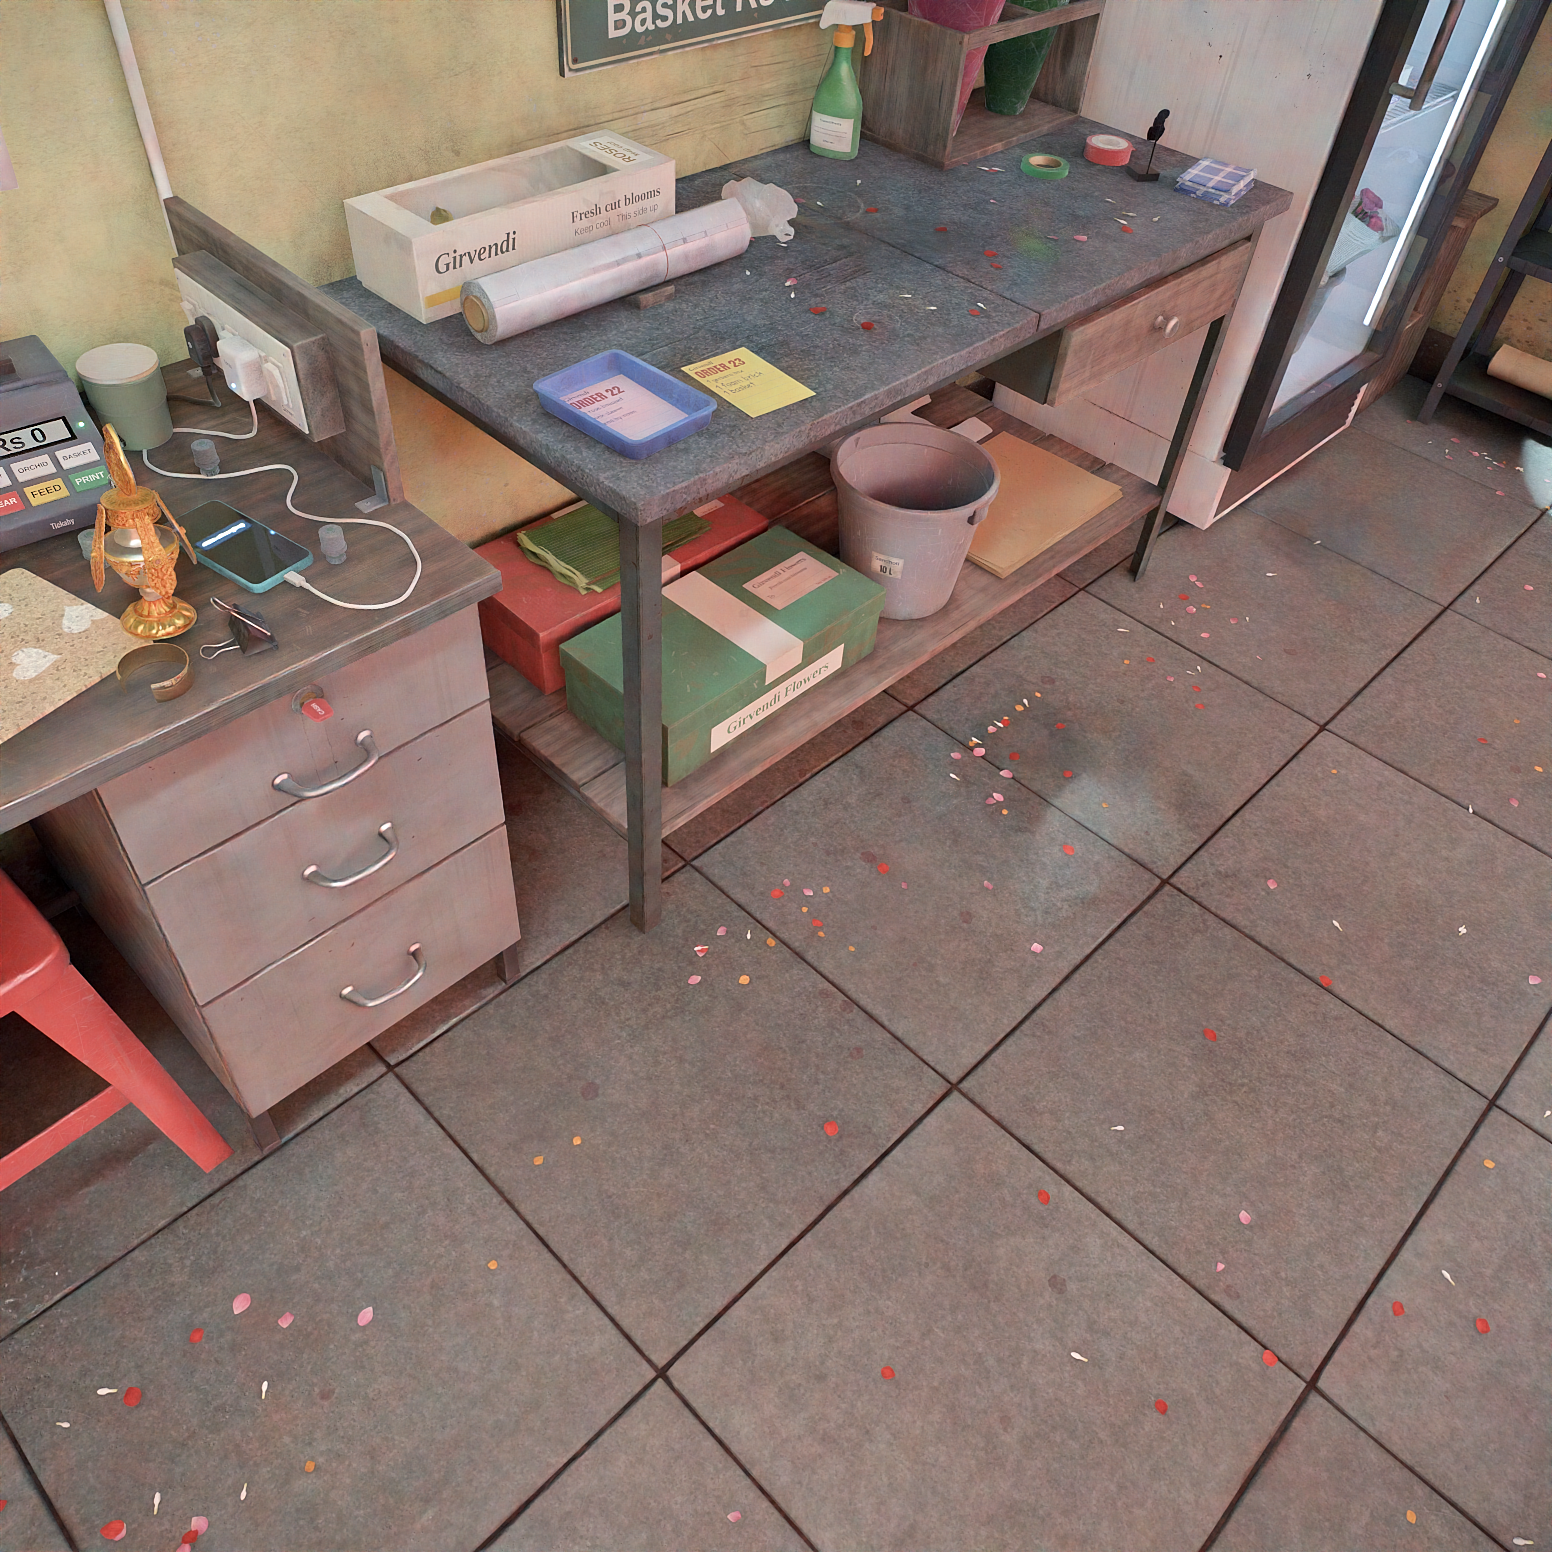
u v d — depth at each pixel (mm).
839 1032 1822
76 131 1335
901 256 1808
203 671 1159
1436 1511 1429
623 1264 1564
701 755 1870
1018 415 2945
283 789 1264
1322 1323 1571
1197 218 1984
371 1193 1605
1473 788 2275
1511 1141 1771
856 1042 1812
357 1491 1370
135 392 1349
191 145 1425
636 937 1916
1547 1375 1545
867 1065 1786
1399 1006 1922
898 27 1980
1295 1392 1511
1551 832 2209
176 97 1387
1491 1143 1767
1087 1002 1888
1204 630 2549
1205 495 2695
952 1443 1445
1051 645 2481
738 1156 1675
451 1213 1594
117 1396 1420
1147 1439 1462
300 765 1278
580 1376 1468
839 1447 1434
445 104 1619
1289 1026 1883
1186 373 2589
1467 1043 1883
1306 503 2913
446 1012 1800
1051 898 2026
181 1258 1532
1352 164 2176
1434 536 2852
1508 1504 1439
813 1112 1729
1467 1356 1555
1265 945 1989
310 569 1275
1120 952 1959
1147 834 2140
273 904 1361
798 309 1668
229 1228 1562
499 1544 1344
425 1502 1367
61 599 1209
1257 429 2556
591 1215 1605
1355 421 3203
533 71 1683
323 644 1196
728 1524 1372
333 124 1528
